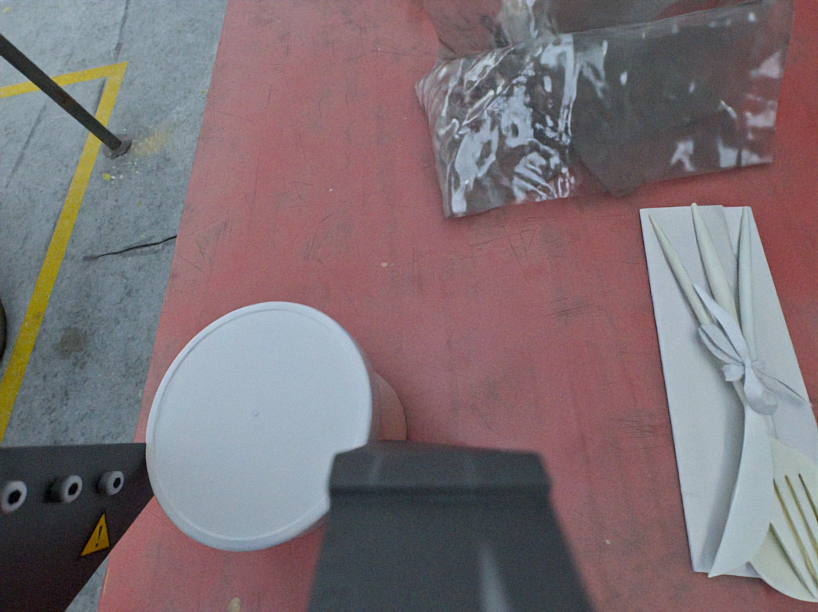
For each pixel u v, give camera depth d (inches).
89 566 3.95
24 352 46.29
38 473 3.42
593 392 7.28
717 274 7.33
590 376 7.39
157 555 7.51
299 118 11.23
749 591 5.91
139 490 4.68
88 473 3.95
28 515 3.33
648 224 8.19
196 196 10.78
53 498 3.54
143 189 53.03
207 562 7.31
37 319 47.79
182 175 52.77
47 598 3.49
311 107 11.31
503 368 7.71
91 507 3.98
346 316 8.69
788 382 6.76
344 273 9.10
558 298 8.04
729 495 6.29
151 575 7.39
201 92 58.46
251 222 10.12
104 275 48.61
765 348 7.01
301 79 11.83
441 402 7.67
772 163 8.34
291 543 7.19
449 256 8.81
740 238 7.71
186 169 53.06
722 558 5.69
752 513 5.77
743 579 5.97
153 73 62.26
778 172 8.25
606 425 7.04
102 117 60.26
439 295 8.51
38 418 42.72
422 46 11.47
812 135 8.43
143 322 45.06
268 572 7.08
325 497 4.25
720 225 7.93
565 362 7.56
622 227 8.38
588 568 6.33
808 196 7.96
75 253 50.79
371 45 11.86
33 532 3.37
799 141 8.42
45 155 59.22
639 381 7.22
